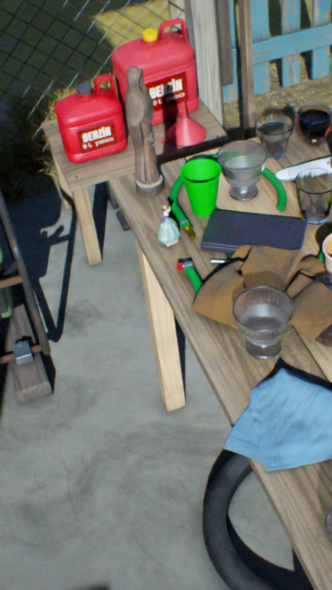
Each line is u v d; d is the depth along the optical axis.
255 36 3.196
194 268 1.657
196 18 2.743
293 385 1.399
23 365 2.491
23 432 2.392
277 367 1.474
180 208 1.782
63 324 2.677
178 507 2.173
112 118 2.598
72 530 2.155
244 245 1.673
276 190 1.802
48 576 2.069
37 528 2.168
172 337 2.189
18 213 3.098
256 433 1.376
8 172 3.292
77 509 2.198
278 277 1.600
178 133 2.682
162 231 1.695
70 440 2.357
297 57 3.326
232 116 3.413
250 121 2.720
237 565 1.969
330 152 1.896
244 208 1.786
